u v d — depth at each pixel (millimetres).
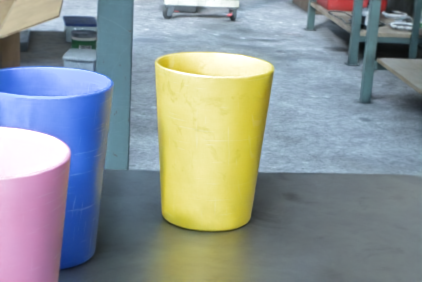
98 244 564
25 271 384
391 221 628
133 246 564
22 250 379
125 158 1380
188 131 571
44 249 389
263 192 669
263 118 586
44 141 422
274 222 615
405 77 3647
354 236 599
